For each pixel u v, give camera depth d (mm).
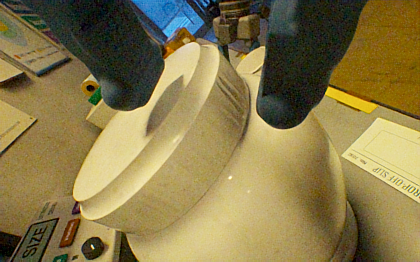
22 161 701
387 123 288
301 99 72
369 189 260
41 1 65
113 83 89
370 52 1472
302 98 72
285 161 121
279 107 72
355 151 296
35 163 730
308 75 67
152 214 112
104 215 110
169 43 1504
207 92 111
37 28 1539
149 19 4581
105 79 91
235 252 114
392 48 1371
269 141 124
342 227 163
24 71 1072
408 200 230
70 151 893
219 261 115
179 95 108
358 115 325
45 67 1233
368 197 256
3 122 753
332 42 55
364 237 237
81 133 1037
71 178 794
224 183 117
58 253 370
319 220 129
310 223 125
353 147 301
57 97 1113
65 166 815
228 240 113
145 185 100
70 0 68
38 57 1260
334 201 141
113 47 80
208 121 108
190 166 106
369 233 236
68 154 872
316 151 135
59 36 77
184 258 120
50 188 702
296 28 54
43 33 1558
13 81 957
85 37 72
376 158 272
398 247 215
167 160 100
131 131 122
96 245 357
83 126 1091
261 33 2902
